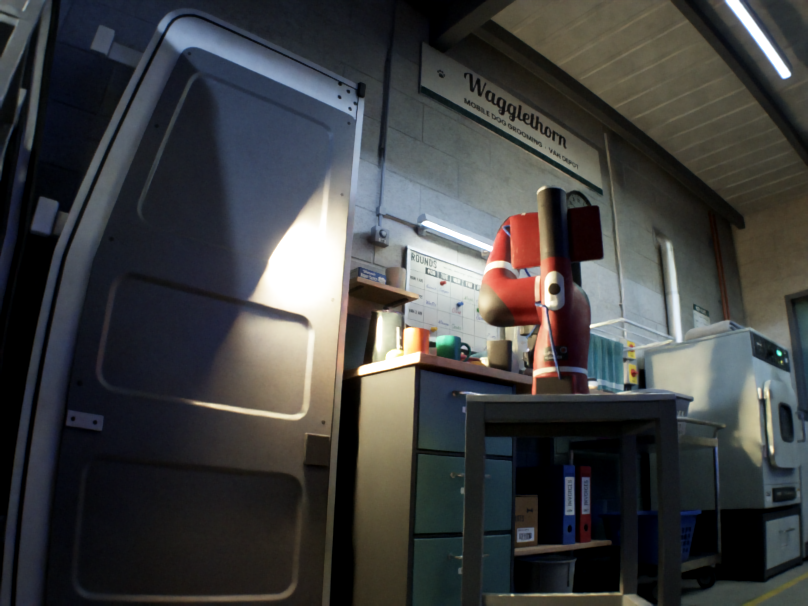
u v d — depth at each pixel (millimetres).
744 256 4935
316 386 1754
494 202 2888
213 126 1729
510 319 1596
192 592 1377
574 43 3163
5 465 1364
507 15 2998
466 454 1214
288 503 1615
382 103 2560
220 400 1561
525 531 2097
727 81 3312
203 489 1469
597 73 3395
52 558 1177
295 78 1979
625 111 3732
